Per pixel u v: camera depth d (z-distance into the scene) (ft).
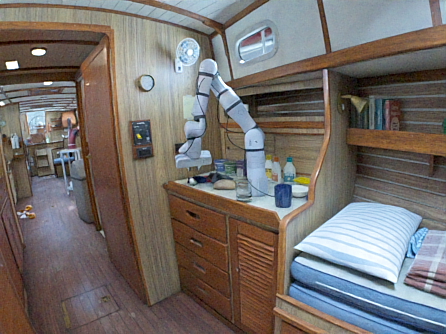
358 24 2.384
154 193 4.959
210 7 4.167
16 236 5.989
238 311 3.895
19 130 13.212
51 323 4.112
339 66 2.861
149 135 4.729
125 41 4.241
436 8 1.527
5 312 2.148
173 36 4.931
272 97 6.291
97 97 4.907
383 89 3.485
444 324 1.365
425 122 2.898
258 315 3.535
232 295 4.037
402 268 2.089
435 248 1.848
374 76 3.604
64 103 17.082
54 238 8.232
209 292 4.507
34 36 4.308
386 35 2.115
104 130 4.770
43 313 4.369
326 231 2.572
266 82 4.398
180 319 4.578
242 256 3.579
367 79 3.750
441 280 1.532
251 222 3.404
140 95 4.581
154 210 4.981
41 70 7.126
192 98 5.417
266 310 3.369
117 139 4.340
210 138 5.862
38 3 3.070
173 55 4.984
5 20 2.780
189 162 4.351
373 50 2.259
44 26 3.206
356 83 3.895
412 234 2.387
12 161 12.213
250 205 3.255
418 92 2.915
